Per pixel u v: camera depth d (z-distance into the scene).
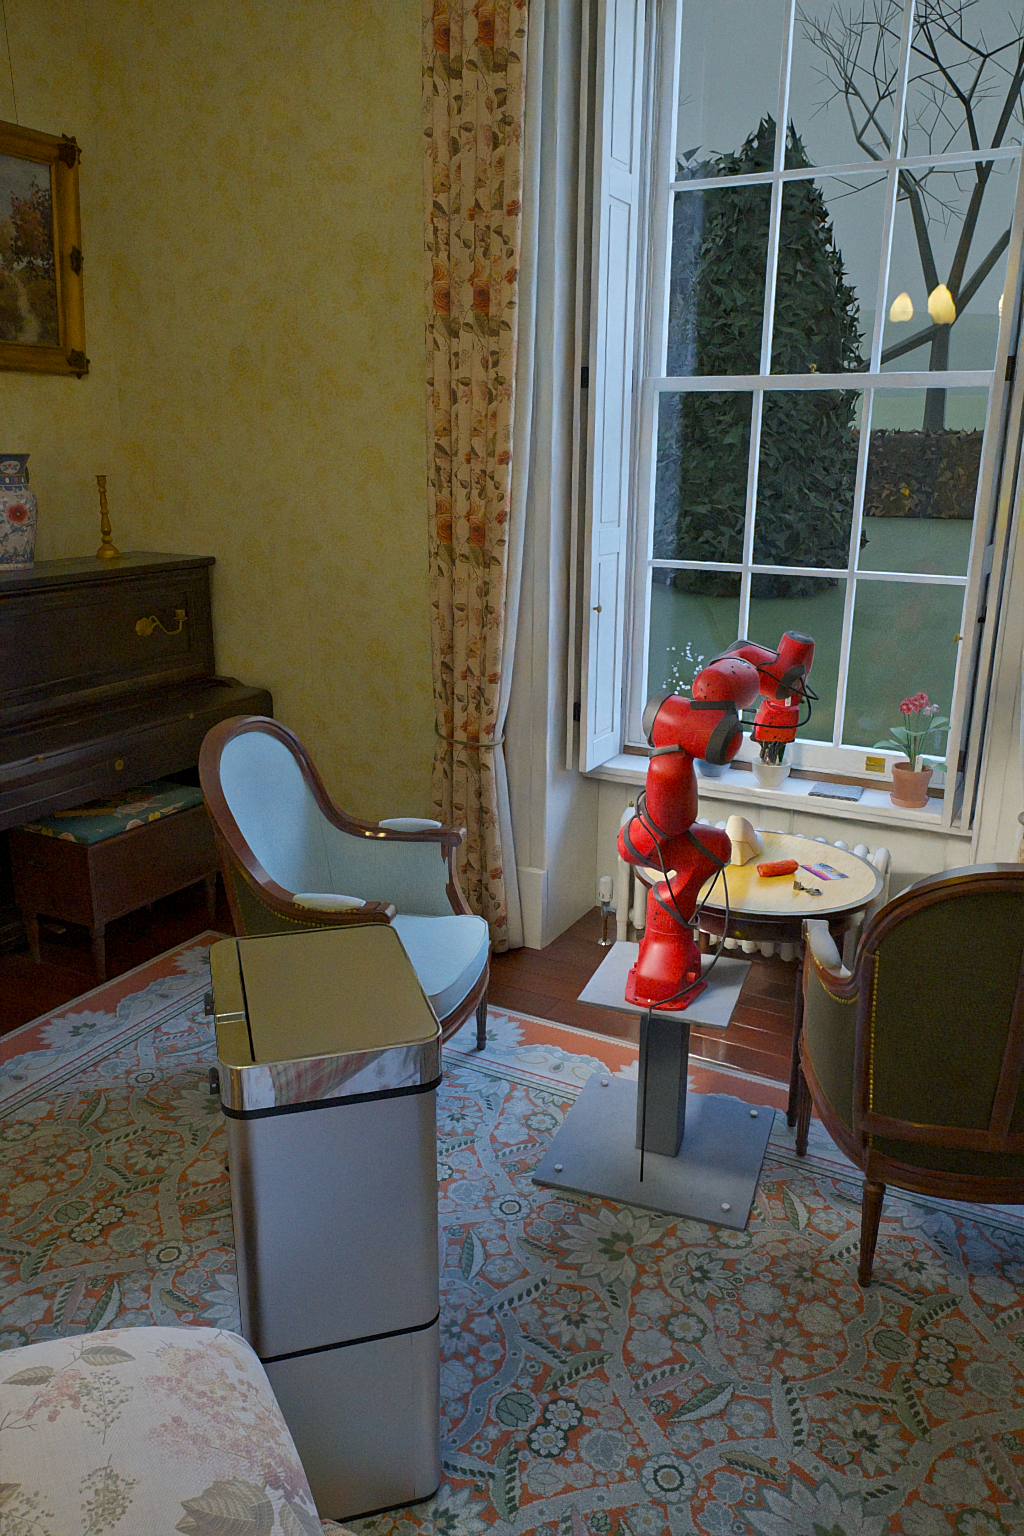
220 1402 1.072
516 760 3.750
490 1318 2.247
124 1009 3.439
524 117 3.091
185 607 4.054
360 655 3.978
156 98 3.822
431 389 3.407
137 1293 2.307
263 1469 1.033
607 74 3.209
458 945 2.901
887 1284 2.348
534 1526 1.823
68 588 3.582
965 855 3.556
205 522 4.164
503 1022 3.378
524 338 3.260
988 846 3.115
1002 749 3.038
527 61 3.058
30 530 3.644
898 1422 2.022
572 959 3.802
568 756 3.772
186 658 4.081
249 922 2.712
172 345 4.040
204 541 4.188
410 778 4.004
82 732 3.494
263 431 3.943
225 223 3.812
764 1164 2.729
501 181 3.145
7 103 3.675
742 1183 2.639
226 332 3.916
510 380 3.273
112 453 4.227
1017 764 3.023
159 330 4.051
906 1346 2.189
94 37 3.881
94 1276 2.353
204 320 3.948
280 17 3.536
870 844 3.699
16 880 3.659
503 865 3.753
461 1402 2.053
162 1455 0.993
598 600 3.669
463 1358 2.150
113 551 4.021
